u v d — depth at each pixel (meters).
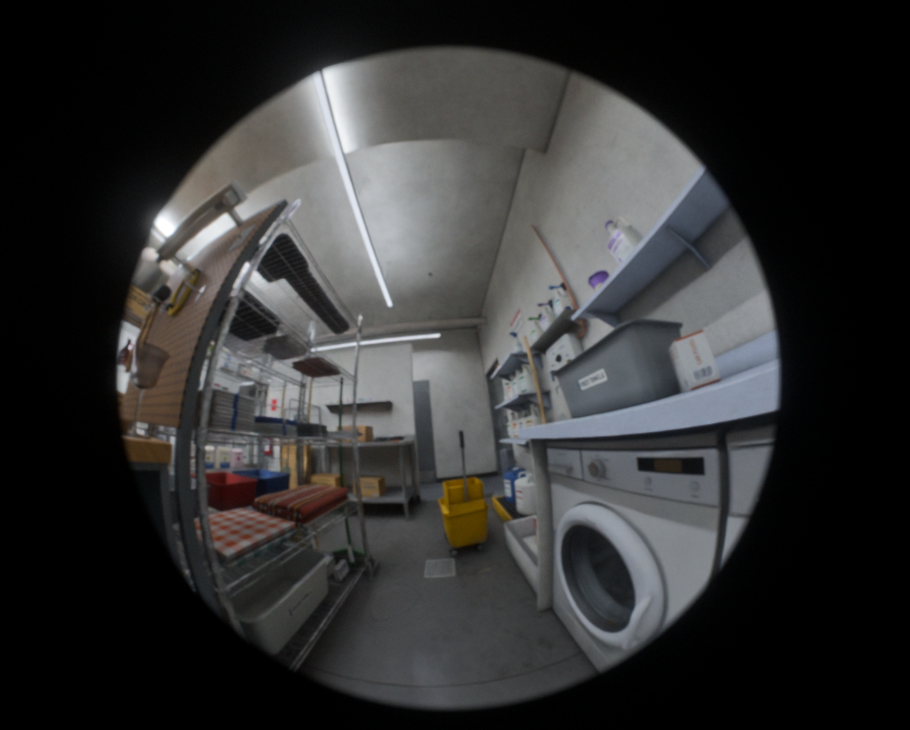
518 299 2.048
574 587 0.355
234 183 0.227
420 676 0.210
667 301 0.489
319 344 4.218
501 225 1.982
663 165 0.242
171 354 0.207
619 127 0.288
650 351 0.329
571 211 0.902
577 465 0.489
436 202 1.659
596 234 0.780
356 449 1.035
